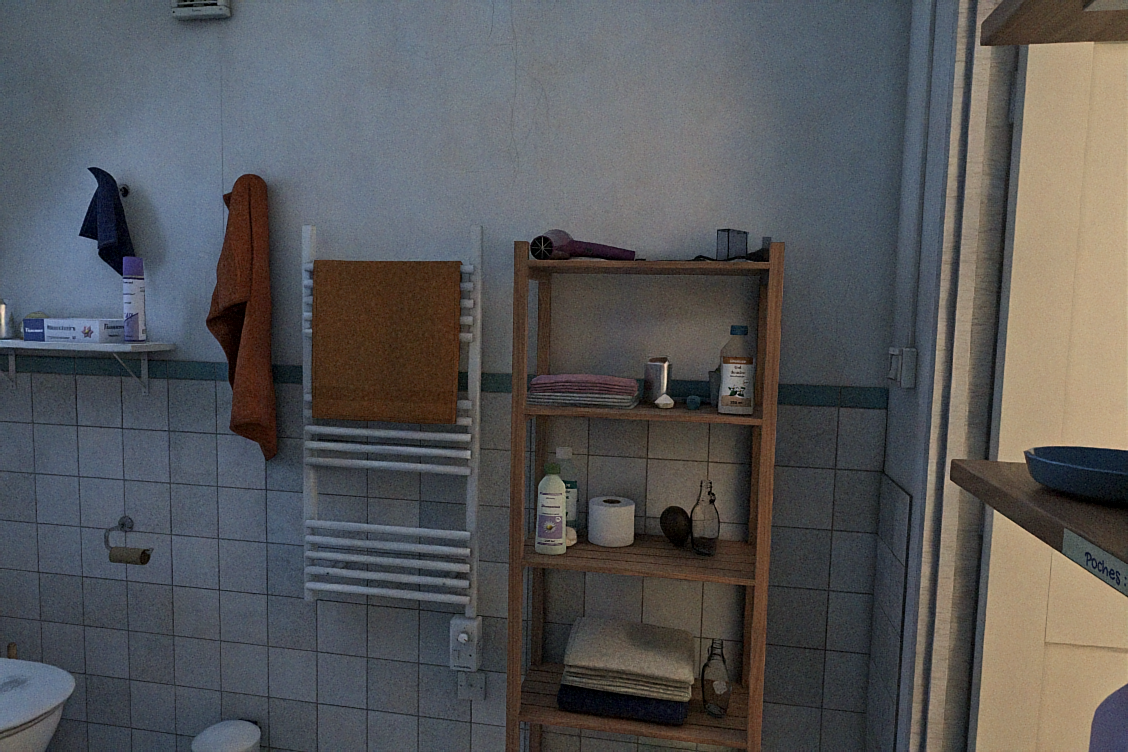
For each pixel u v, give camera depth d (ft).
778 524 6.116
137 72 6.864
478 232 6.138
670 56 5.996
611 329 6.262
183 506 7.120
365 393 6.350
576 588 6.475
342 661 6.945
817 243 5.908
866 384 5.928
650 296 6.180
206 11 6.586
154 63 6.826
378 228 6.563
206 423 7.002
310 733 7.069
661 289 6.159
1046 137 4.406
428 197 6.457
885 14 5.685
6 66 7.109
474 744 6.770
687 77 5.985
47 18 6.988
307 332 6.434
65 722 7.573
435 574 6.704
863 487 5.971
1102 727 1.782
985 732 4.740
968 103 4.596
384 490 6.728
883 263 5.831
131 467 7.188
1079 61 4.347
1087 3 1.603
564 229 6.265
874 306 5.869
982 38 1.851
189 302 6.959
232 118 6.730
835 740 6.176
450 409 6.222
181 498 7.116
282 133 6.654
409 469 6.368
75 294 7.175
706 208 6.041
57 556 7.427
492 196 6.354
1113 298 4.466
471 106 6.324
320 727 7.044
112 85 6.922
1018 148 4.462
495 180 6.338
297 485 6.882
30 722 5.839
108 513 7.278
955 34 4.601
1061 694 4.696
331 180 6.606
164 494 7.146
